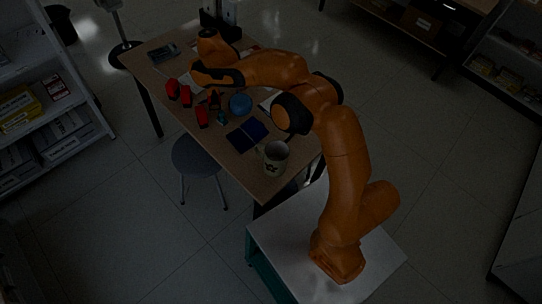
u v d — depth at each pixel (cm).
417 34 274.3
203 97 133.5
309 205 111.4
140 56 146.8
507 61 260.8
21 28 144.4
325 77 75.0
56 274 149.9
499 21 247.0
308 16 312.0
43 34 140.9
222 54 93.3
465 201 196.7
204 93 134.9
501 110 254.7
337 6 330.4
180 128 213.7
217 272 159.7
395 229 181.7
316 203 112.0
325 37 291.8
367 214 70.0
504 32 238.6
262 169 114.7
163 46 149.6
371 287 95.4
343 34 297.9
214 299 151.4
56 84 164.8
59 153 175.7
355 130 65.3
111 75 239.8
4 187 159.2
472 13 208.2
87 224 167.7
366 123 230.4
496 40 236.8
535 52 224.6
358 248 94.7
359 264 94.2
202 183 190.3
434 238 179.6
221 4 151.6
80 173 186.4
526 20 230.7
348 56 277.2
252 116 125.5
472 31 263.4
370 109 239.5
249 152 118.6
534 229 147.1
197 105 130.5
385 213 72.3
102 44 262.5
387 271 98.8
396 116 237.6
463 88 267.1
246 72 79.0
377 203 71.7
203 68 88.6
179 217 176.0
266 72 74.1
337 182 69.4
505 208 195.5
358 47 287.2
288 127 68.5
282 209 109.7
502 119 247.9
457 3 212.1
